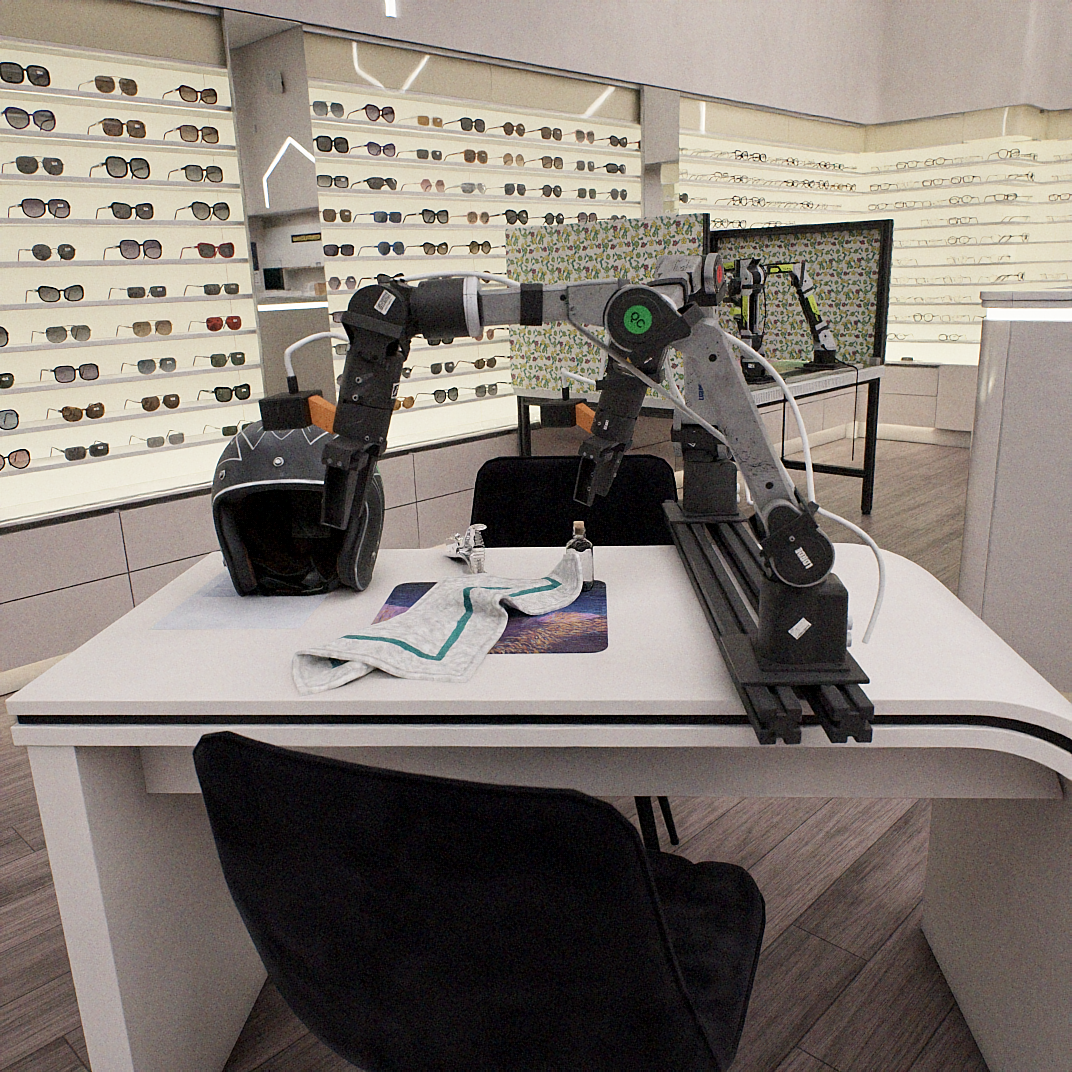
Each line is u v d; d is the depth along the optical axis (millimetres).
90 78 2976
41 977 1721
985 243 5878
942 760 1177
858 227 4385
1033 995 1294
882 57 6011
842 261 4520
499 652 1166
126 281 3157
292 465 1286
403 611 1322
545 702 1038
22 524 2871
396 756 1228
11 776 2438
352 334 968
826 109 5758
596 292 901
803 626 969
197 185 3115
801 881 1912
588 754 1208
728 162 5247
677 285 1340
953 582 3642
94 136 2865
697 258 1390
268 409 955
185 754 1249
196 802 1422
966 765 1176
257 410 3580
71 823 1129
